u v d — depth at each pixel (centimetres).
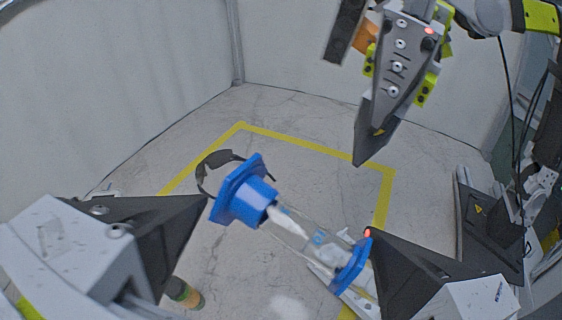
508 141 60.4
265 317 27.7
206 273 33.7
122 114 53.4
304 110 71.2
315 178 48.1
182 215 7.9
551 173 9.5
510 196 21.1
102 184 52.0
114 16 39.3
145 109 60.3
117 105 51.0
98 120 47.5
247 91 86.4
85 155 46.5
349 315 26.1
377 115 9.8
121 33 43.5
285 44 72.9
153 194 48.1
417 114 60.3
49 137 35.8
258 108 74.4
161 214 6.9
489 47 30.4
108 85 46.3
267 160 53.9
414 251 7.0
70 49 33.2
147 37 51.1
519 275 15.4
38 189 35.2
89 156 47.9
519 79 25.4
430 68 12.2
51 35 27.0
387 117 10.0
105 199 6.6
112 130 52.1
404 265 6.4
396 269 6.8
